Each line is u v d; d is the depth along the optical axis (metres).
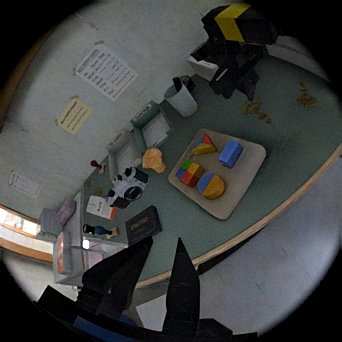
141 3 0.338
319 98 0.242
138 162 0.547
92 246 0.540
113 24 0.375
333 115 0.210
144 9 0.361
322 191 0.321
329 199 0.297
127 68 0.517
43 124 0.539
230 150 0.311
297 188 0.234
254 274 0.358
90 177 0.789
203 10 0.398
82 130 0.636
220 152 0.358
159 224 0.389
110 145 0.655
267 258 0.358
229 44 0.195
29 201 0.785
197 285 0.080
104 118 0.636
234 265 0.407
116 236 0.479
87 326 0.730
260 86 0.371
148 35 0.446
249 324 0.279
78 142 0.668
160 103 0.653
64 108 0.537
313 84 0.259
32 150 0.592
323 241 0.266
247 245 0.412
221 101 0.441
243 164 0.306
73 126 0.605
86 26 0.344
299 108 0.276
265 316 0.267
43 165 0.671
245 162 0.304
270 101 0.335
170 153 0.481
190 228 0.342
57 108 0.523
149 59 0.518
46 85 0.438
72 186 0.834
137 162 0.546
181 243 0.133
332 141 0.204
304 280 0.254
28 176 0.671
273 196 0.260
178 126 0.512
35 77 0.393
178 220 0.369
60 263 0.583
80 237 0.633
